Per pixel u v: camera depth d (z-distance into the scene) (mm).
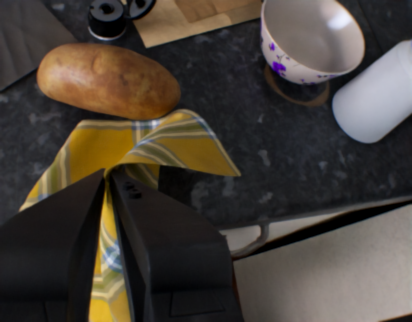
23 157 235
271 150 278
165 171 253
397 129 318
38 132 244
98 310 245
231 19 323
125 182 112
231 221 253
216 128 276
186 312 68
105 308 243
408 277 368
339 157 290
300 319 621
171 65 290
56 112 253
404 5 404
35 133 243
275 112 294
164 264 71
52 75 218
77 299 97
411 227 362
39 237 72
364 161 294
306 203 267
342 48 298
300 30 319
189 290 73
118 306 185
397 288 385
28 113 248
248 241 665
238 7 332
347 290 481
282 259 682
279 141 283
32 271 64
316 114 303
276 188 266
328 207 274
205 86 289
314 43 319
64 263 66
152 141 179
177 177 253
